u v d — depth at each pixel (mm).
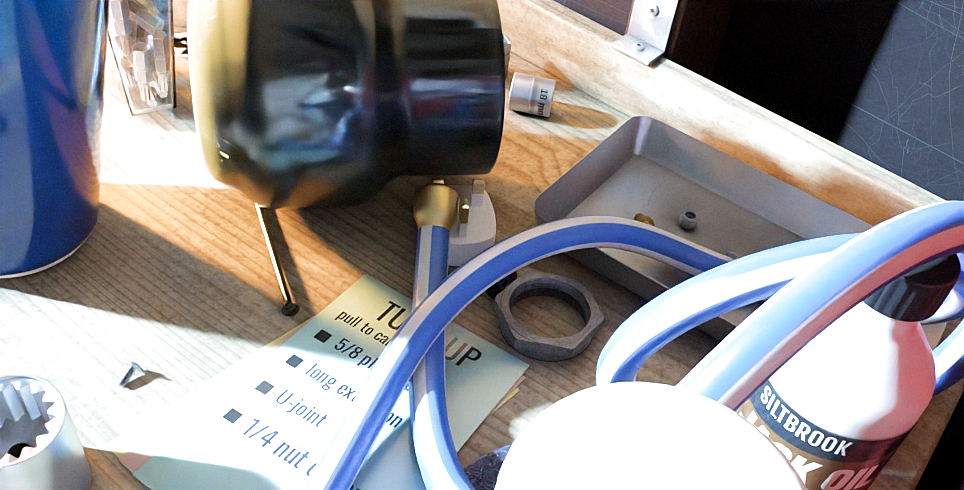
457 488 349
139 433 383
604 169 545
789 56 641
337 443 371
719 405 186
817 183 555
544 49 627
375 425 382
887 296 285
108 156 500
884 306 289
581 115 609
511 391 431
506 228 515
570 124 599
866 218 548
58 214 412
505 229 515
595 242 456
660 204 538
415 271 448
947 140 605
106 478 366
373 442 382
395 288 468
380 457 392
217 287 448
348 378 419
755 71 663
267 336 432
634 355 341
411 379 409
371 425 380
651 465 172
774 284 311
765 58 653
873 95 620
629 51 584
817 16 614
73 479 345
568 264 503
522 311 471
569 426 175
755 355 247
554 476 167
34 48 336
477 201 495
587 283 494
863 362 301
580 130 596
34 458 318
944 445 740
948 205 275
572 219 451
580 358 455
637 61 587
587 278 497
